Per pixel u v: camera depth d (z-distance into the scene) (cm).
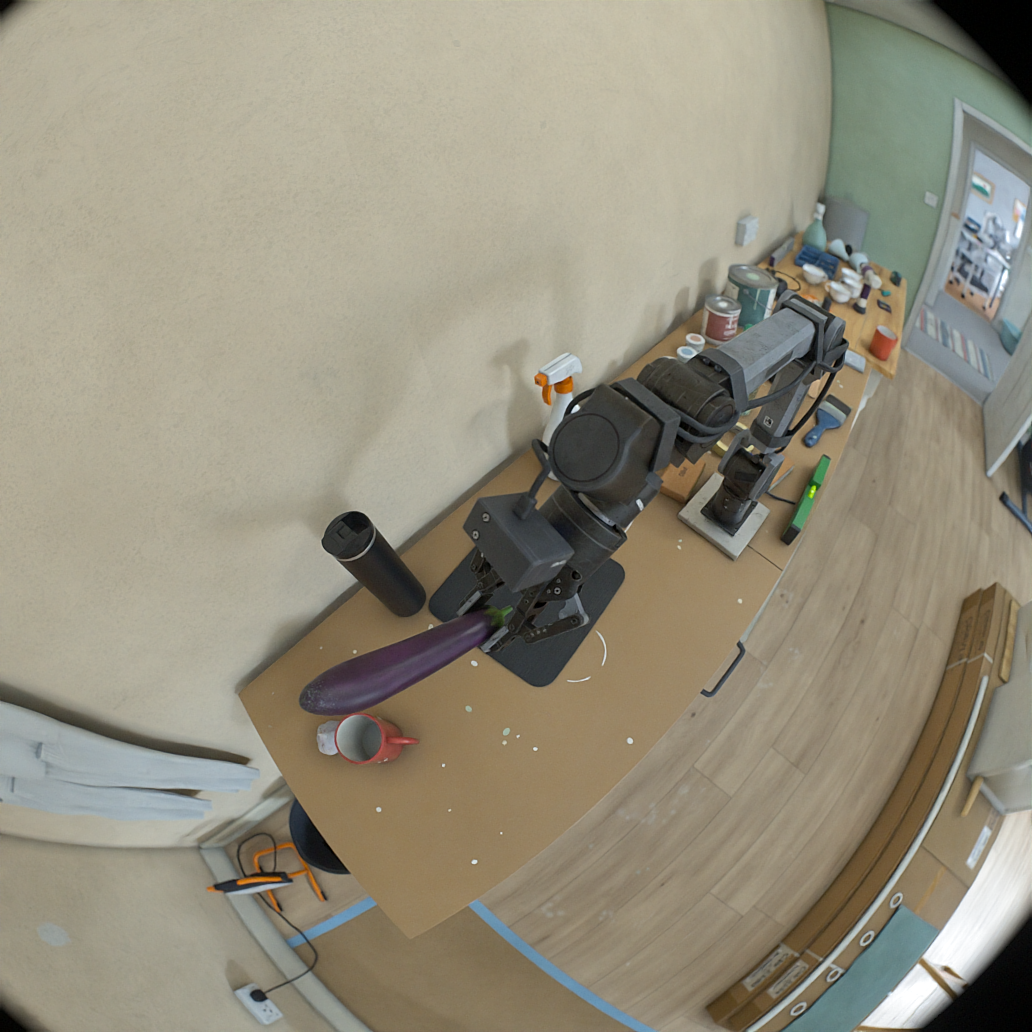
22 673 35.3
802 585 127.3
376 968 78.7
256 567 60.9
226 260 33.9
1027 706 34.4
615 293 81.2
